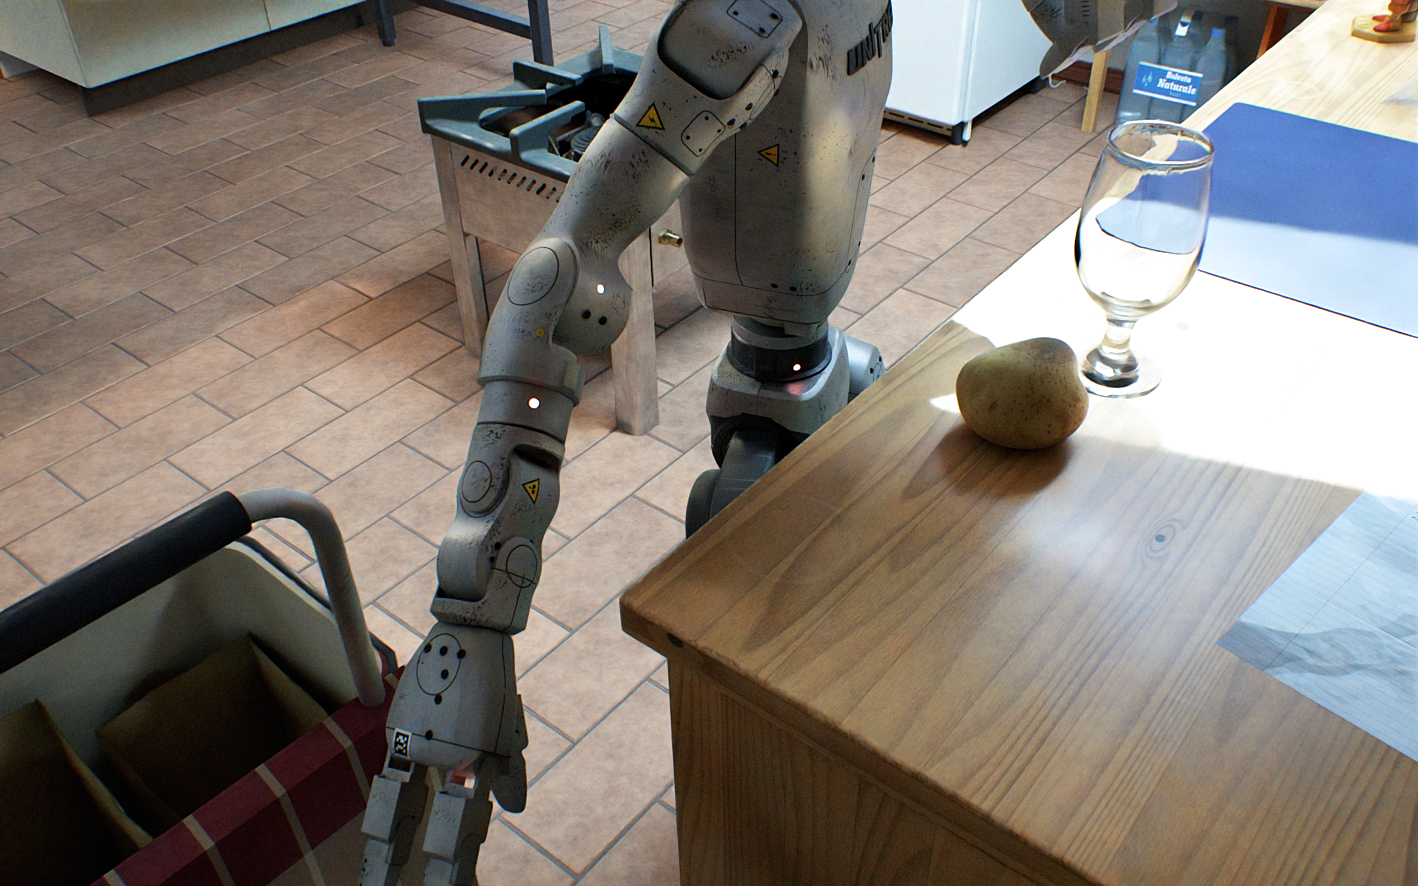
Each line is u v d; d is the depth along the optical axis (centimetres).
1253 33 323.0
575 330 78.0
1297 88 127.5
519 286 77.5
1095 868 54.2
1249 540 71.4
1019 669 63.6
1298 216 103.9
